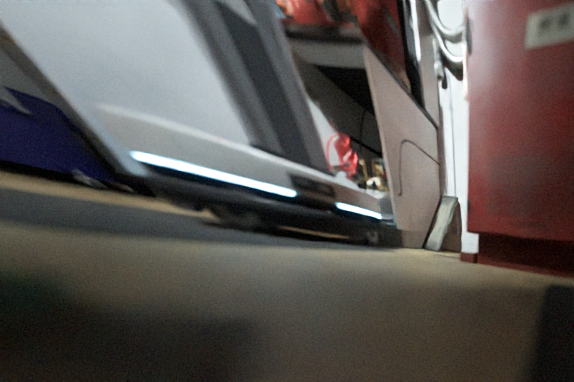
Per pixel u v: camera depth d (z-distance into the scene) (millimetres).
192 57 797
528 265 785
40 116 1296
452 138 1218
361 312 207
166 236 421
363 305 229
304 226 689
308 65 992
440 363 141
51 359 127
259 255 406
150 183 620
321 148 728
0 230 333
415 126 1080
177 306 186
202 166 584
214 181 659
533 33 529
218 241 457
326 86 1049
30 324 153
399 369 130
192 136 565
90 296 191
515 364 149
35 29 675
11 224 363
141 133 564
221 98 837
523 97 568
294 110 674
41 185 974
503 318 241
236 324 164
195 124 809
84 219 454
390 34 1050
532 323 241
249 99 621
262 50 625
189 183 599
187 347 138
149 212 725
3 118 1243
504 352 164
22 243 291
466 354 156
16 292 163
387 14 1032
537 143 589
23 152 1268
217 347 140
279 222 660
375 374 124
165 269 268
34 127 1282
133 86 744
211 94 823
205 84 815
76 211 525
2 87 1227
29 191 710
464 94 1048
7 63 1405
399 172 982
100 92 719
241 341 147
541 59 537
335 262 441
